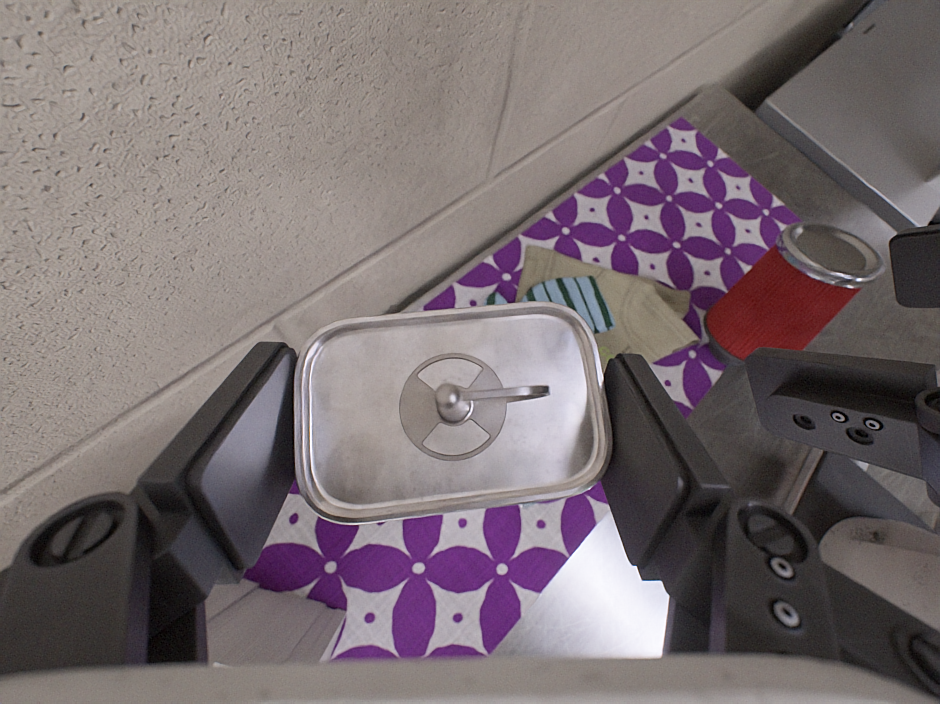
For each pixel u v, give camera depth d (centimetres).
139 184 13.2
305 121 15.8
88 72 10.2
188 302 18.7
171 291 17.5
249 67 12.8
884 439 8.9
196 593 6.0
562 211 42.9
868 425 9.0
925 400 8.0
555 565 31.0
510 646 28.9
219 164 14.6
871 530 30.1
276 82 13.8
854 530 30.3
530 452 8.9
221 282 19.3
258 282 21.2
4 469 18.6
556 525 32.0
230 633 20.8
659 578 7.6
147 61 10.9
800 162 51.9
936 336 45.5
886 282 47.1
